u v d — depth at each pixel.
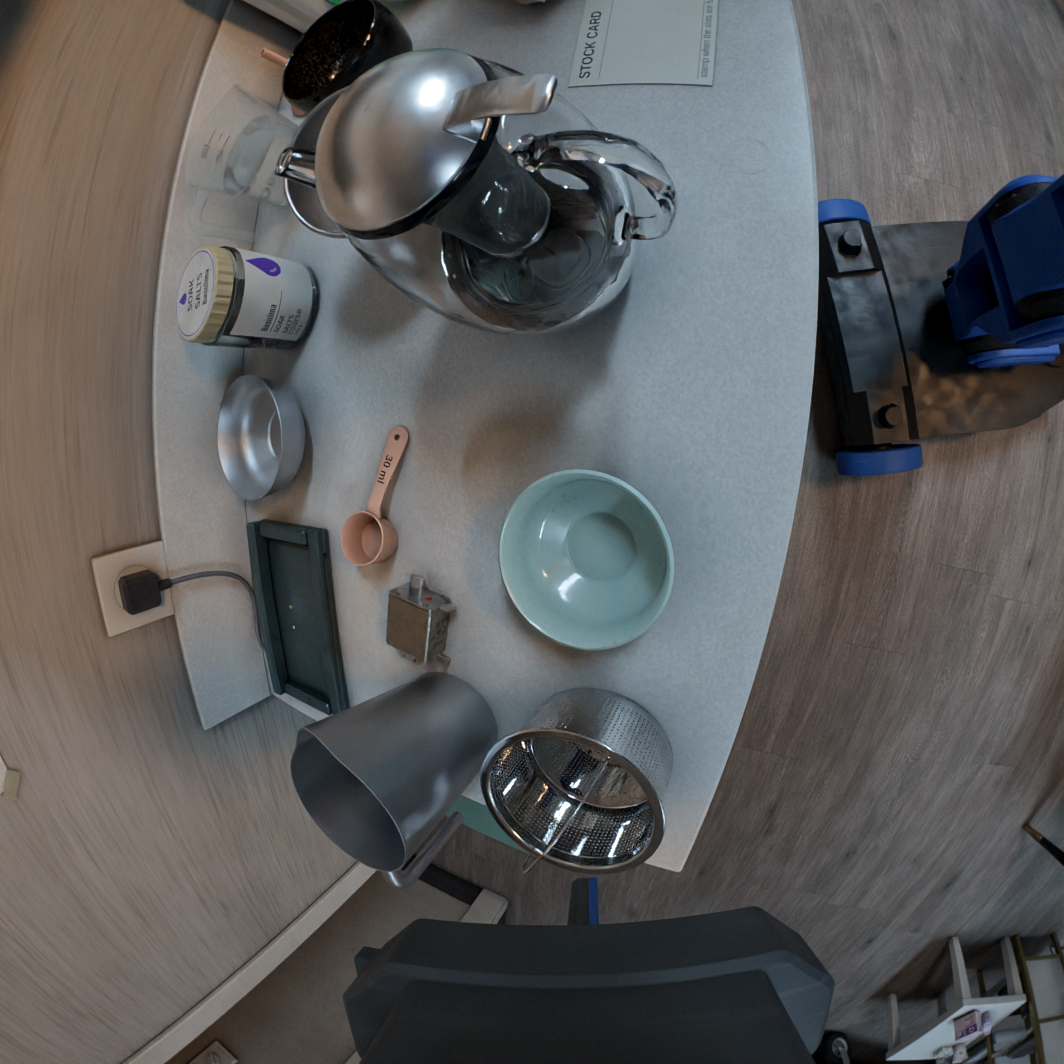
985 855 0.873
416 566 0.391
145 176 0.271
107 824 0.340
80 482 0.311
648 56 0.210
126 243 0.285
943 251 0.600
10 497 0.248
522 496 0.279
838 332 0.745
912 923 1.016
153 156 0.267
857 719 1.043
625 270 0.223
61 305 0.250
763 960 0.068
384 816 0.350
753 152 0.209
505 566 0.298
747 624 0.284
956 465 0.817
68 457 0.296
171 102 0.251
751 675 0.289
